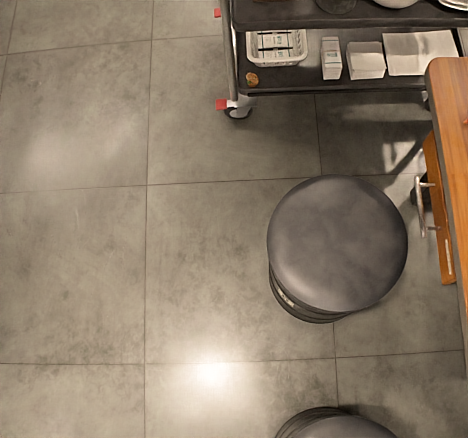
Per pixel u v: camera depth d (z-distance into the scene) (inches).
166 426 60.69
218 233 66.98
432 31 64.83
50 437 60.91
